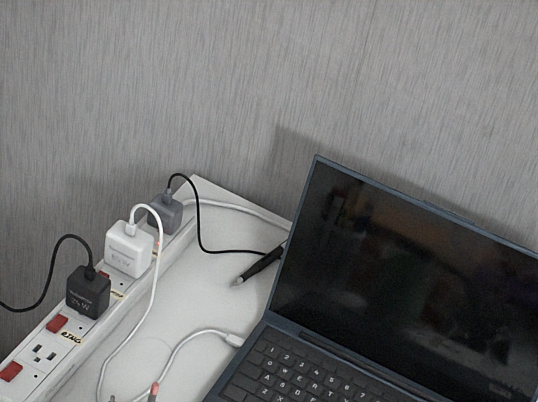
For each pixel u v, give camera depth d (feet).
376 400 4.560
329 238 4.541
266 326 4.743
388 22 4.618
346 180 4.435
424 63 4.639
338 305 4.619
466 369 4.491
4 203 6.379
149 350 4.644
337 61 4.832
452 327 4.458
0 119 6.027
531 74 4.443
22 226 6.412
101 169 5.866
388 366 4.619
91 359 4.574
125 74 5.441
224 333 4.706
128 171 5.780
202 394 4.530
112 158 5.785
